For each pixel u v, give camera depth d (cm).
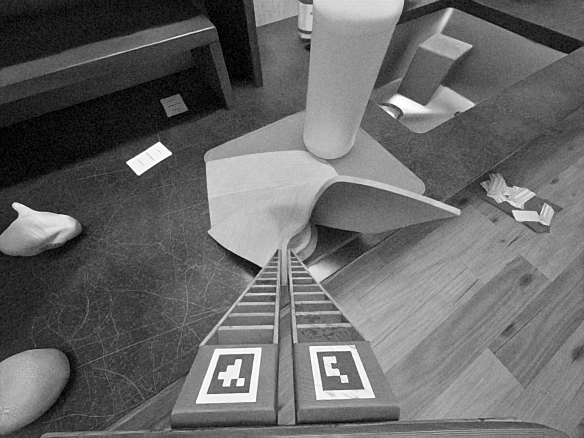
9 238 22.6
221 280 25.3
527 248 114.5
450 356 91.9
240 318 9.6
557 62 46.7
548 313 99.3
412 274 108.8
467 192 132.3
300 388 6.4
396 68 77.9
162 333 22.7
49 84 25.1
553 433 5.0
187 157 34.8
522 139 35.6
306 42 52.7
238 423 6.0
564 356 91.2
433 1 63.6
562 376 88.0
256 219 19.2
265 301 11.3
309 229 21.3
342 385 6.4
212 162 33.4
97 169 33.9
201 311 23.7
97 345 22.3
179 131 37.9
